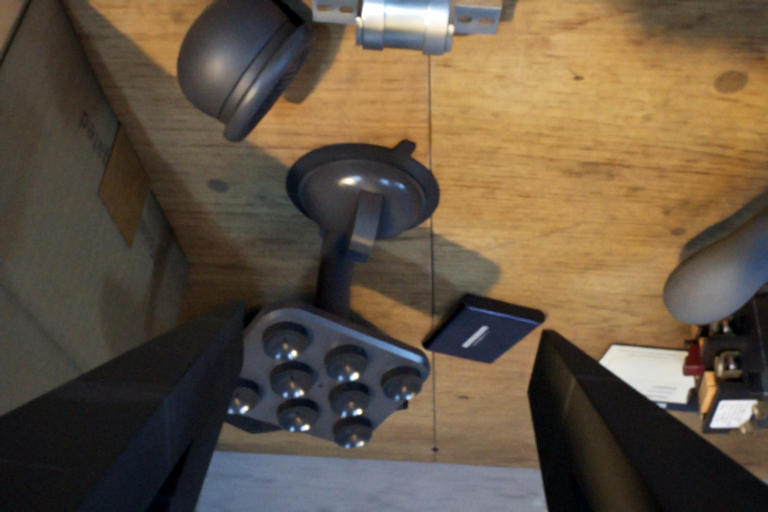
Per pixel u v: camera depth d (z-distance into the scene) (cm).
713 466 6.9
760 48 29.1
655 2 27.7
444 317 50.1
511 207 39.5
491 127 34.2
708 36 28.9
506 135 34.6
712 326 41.9
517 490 80.0
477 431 70.7
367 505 80.1
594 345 53.0
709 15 28.0
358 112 34.0
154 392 7.2
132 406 6.9
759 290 43.7
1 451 6.0
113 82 33.5
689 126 33.3
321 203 37.5
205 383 8.3
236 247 45.0
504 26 29.2
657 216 39.2
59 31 29.5
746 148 34.2
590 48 29.9
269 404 35.4
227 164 38.1
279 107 34.1
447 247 43.3
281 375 33.8
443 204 39.7
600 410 7.7
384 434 73.6
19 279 27.6
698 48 29.4
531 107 33.0
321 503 80.5
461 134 34.8
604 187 37.5
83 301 32.8
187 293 50.7
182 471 8.0
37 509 5.4
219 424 9.2
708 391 42.6
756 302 42.9
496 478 80.8
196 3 29.4
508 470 81.1
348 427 37.2
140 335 39.6
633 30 28.9
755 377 41.2
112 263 35.6
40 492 5.6
